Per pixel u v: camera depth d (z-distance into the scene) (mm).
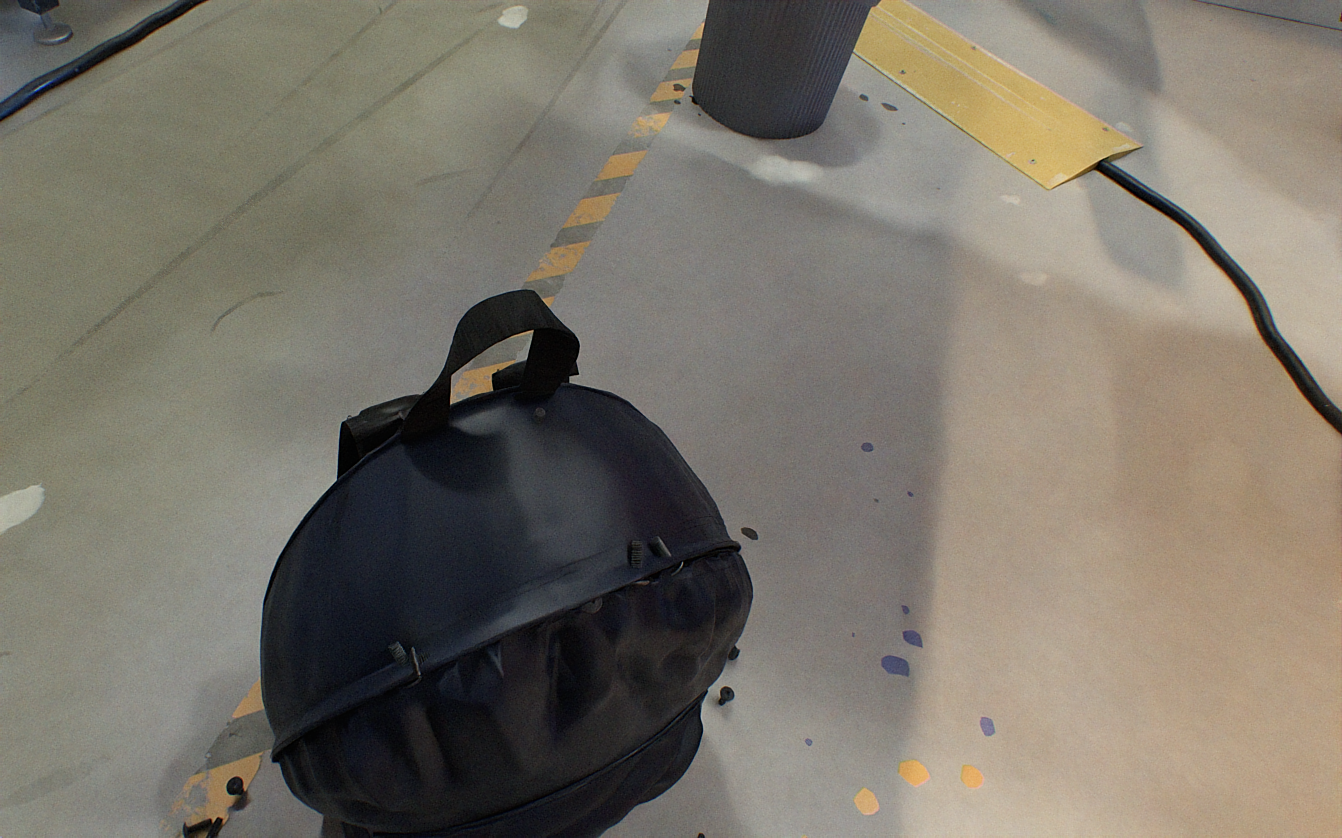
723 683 720
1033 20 1590
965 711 719
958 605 784
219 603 731
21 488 789
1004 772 689
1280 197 1260
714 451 879
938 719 713
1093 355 1016
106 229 1026
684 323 997
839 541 820
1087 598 800
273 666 416
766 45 1150
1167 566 830
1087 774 694
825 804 662
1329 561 849
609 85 1327
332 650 378
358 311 969
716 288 1041
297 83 1264
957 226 1161
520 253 1054
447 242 1057
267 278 992
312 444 846
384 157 1161
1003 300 1068
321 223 1063
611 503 393
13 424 834
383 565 369
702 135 1257
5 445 818
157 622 716
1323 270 1153
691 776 669
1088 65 1490
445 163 1163
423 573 364
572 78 1332
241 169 1121
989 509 858
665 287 1034
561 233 1084
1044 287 1091
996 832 659
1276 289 1120
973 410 943
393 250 1040
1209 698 745
